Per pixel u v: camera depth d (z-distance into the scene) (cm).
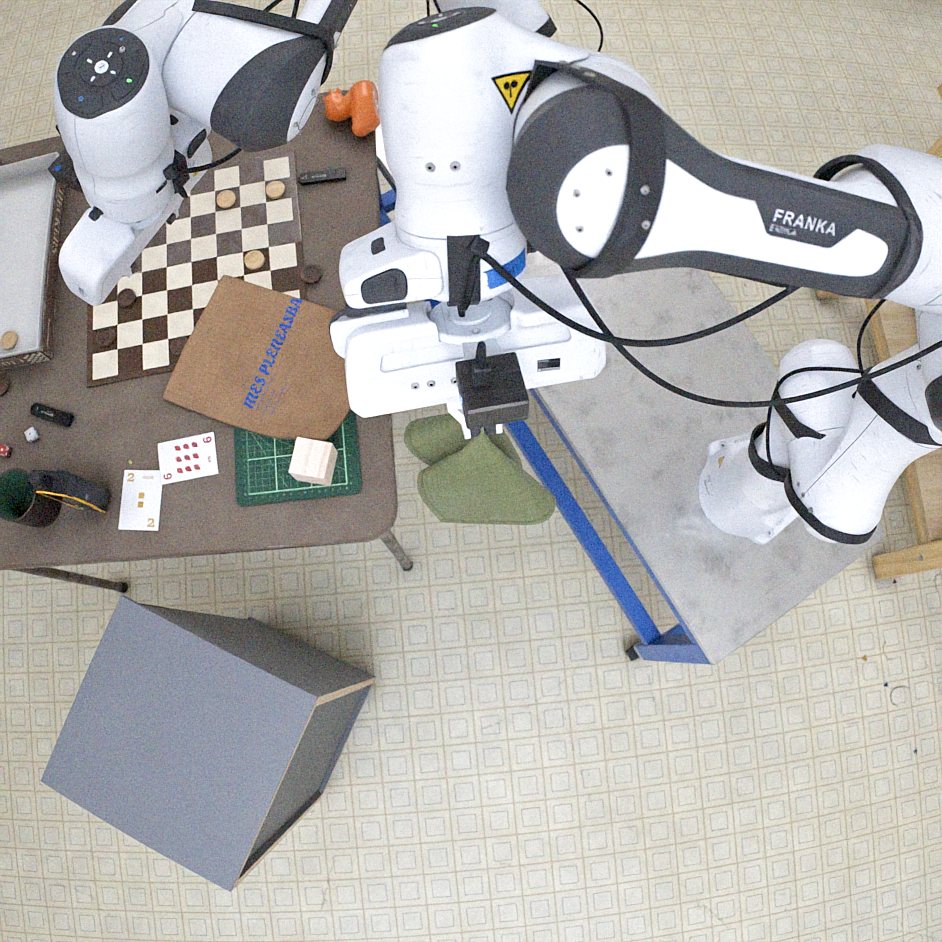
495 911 157.0
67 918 153.2
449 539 175.9
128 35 45.7
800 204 37.3
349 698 143.3
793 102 207.5
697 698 168.5
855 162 42.9
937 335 55.3
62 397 107.3
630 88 35.5
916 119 208.4
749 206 37.0
